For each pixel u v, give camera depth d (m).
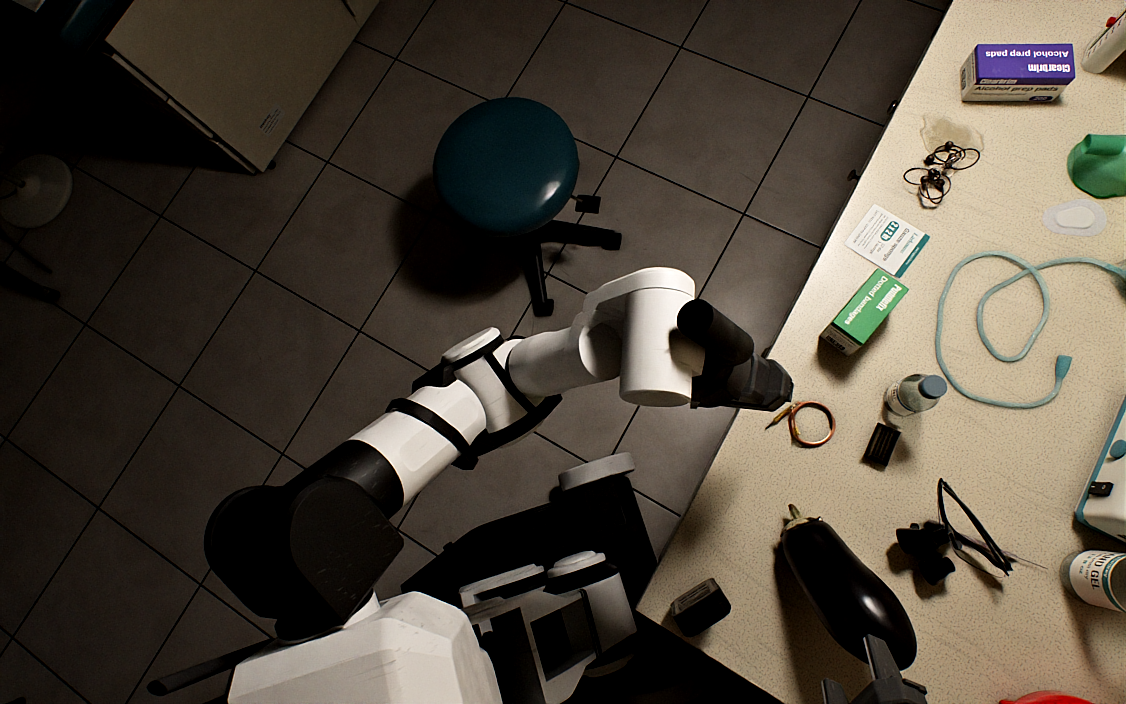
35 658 1.942
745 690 1.661
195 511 1.981
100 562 1.985
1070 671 0.809
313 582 0.551
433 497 1.890
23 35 2.306
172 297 2.170
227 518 0.617
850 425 0.913
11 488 2.086
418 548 1.861
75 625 1.949
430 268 2.063
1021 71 0.939
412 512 1.888
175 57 1.751
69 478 2.066
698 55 2.109
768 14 2.109
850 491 0.893
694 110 2.065
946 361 0.915
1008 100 0.989
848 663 0.844
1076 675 0.807
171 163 2.300
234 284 2.149
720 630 0.874
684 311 0.576
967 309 0.928
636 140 2.069
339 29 2.212
